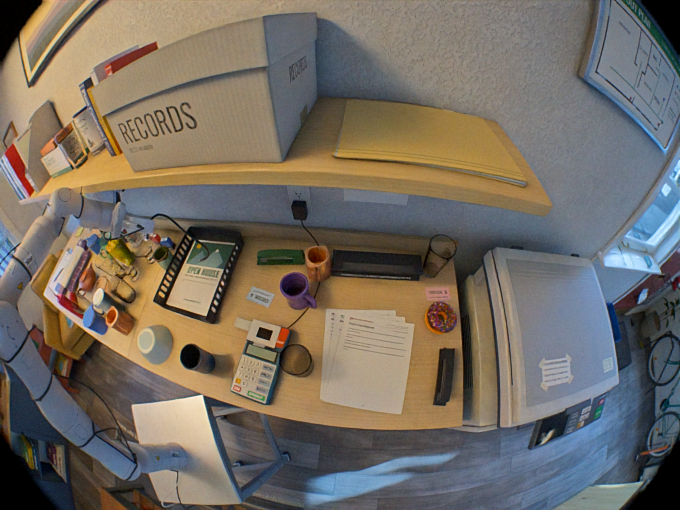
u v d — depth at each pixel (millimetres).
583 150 415
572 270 617
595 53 186
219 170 317
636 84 158
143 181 338
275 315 734
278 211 810
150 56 169
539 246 777
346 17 322
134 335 651
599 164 422
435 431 1165
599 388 359
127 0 181
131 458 252
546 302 558
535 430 400
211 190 752
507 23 253
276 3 296
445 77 398
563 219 637
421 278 809
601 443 696
